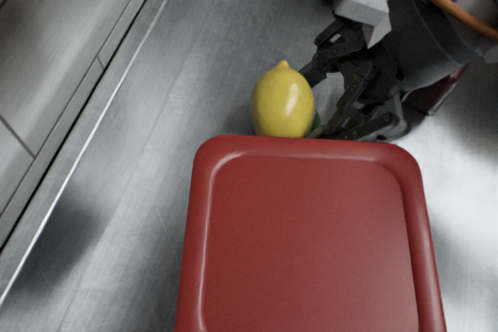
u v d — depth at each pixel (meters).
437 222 0.403
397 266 0.258
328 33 0.408
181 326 0.235
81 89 0.341
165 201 0.401
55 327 0.341
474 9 0.282
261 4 0.524
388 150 0.291
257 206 0.272
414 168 0.286
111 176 0.368
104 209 0.372
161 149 0.427
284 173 0.283
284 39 0.500
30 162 0.301
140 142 0.413
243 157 0.288
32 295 0.293
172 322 0.353
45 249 0.293
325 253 0.260
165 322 0.353
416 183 0.281
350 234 0.266
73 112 0.338
